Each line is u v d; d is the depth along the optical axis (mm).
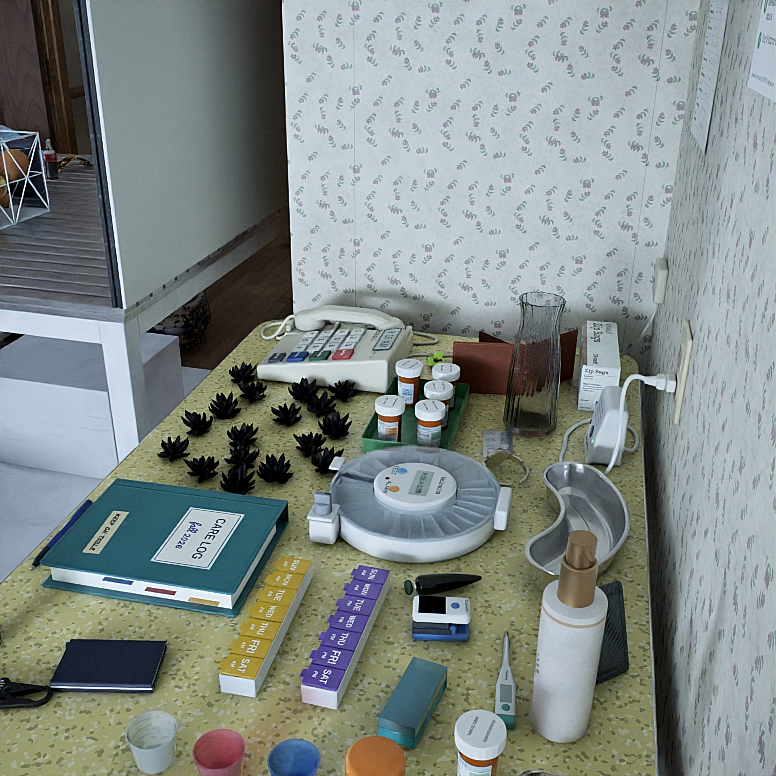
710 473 817
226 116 1673
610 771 768
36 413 2103
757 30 815
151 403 2229
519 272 1641
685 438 1016
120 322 1424
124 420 1520
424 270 1682
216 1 1575
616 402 1220
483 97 1523
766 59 744
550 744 795
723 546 714
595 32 1439
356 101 1575
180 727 807
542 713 793
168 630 925
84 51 1247
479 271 1658
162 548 999
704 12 1301
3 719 811
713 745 660
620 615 864
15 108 3105
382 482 1106
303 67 1571
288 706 832
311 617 947
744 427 683
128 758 774
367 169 1624
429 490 1091
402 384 1371
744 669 589
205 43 1555
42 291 1484
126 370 1474
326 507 1046
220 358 3370
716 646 694
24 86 3069
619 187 1535
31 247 1710
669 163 1500
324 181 1652
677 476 1049
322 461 1211
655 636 1083
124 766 766
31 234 1791
